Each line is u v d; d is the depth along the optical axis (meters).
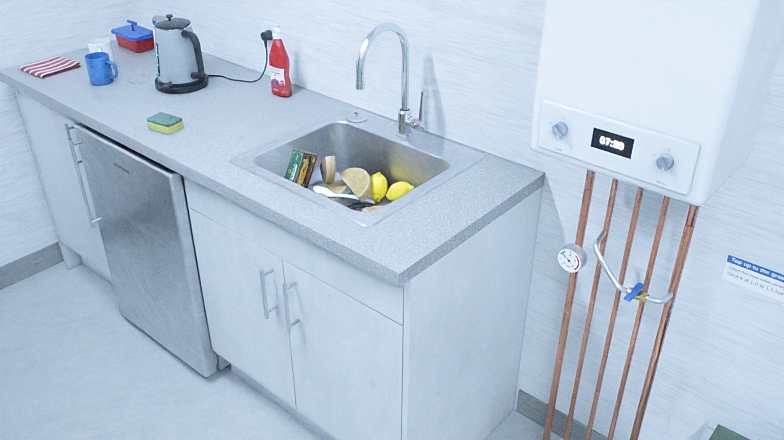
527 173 1.962
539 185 1.968
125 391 2.507
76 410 2.431
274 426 2.375
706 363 1.876
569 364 2.197
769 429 1.832
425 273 1.653
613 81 1.418
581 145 1.514
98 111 2.310
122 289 2.680
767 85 1.468
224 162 2.010
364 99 2.322
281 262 1.943
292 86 2.503
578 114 1.489
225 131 2.185
